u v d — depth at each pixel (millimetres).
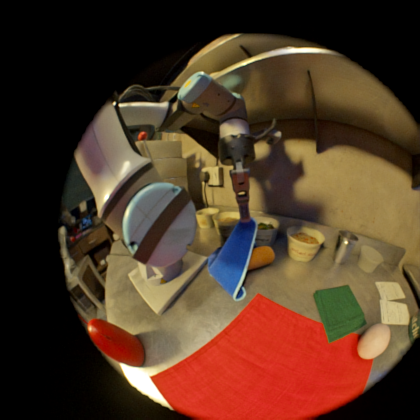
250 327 134
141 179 57
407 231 125
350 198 255
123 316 65
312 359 69
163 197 76
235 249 221
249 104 176
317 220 343
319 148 246
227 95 90
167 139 595
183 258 263
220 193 515
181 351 73
